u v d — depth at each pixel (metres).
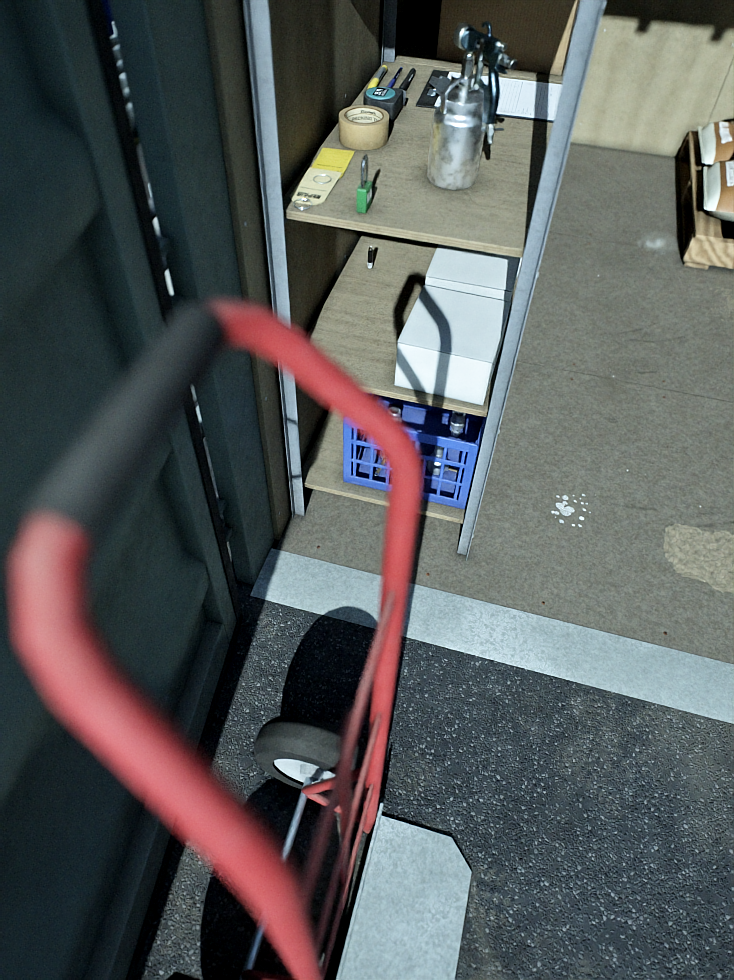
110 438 0.308
